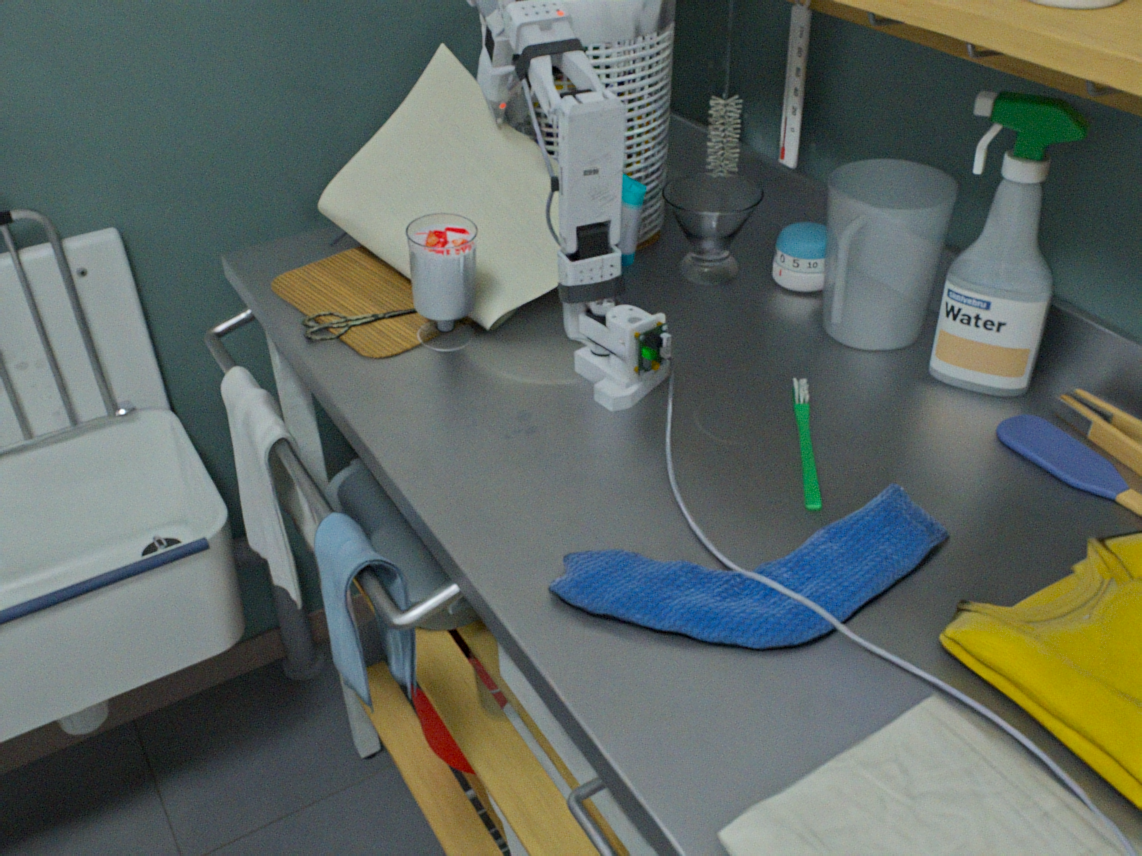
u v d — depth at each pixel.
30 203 1.390
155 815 1.715
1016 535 0.850
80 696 1.363
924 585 0.808
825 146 1.217
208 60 1.416
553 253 1.142
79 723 1.574
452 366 1.072
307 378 1.092
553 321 1.138
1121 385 0.965
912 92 1.085
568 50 0.974
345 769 1.776
